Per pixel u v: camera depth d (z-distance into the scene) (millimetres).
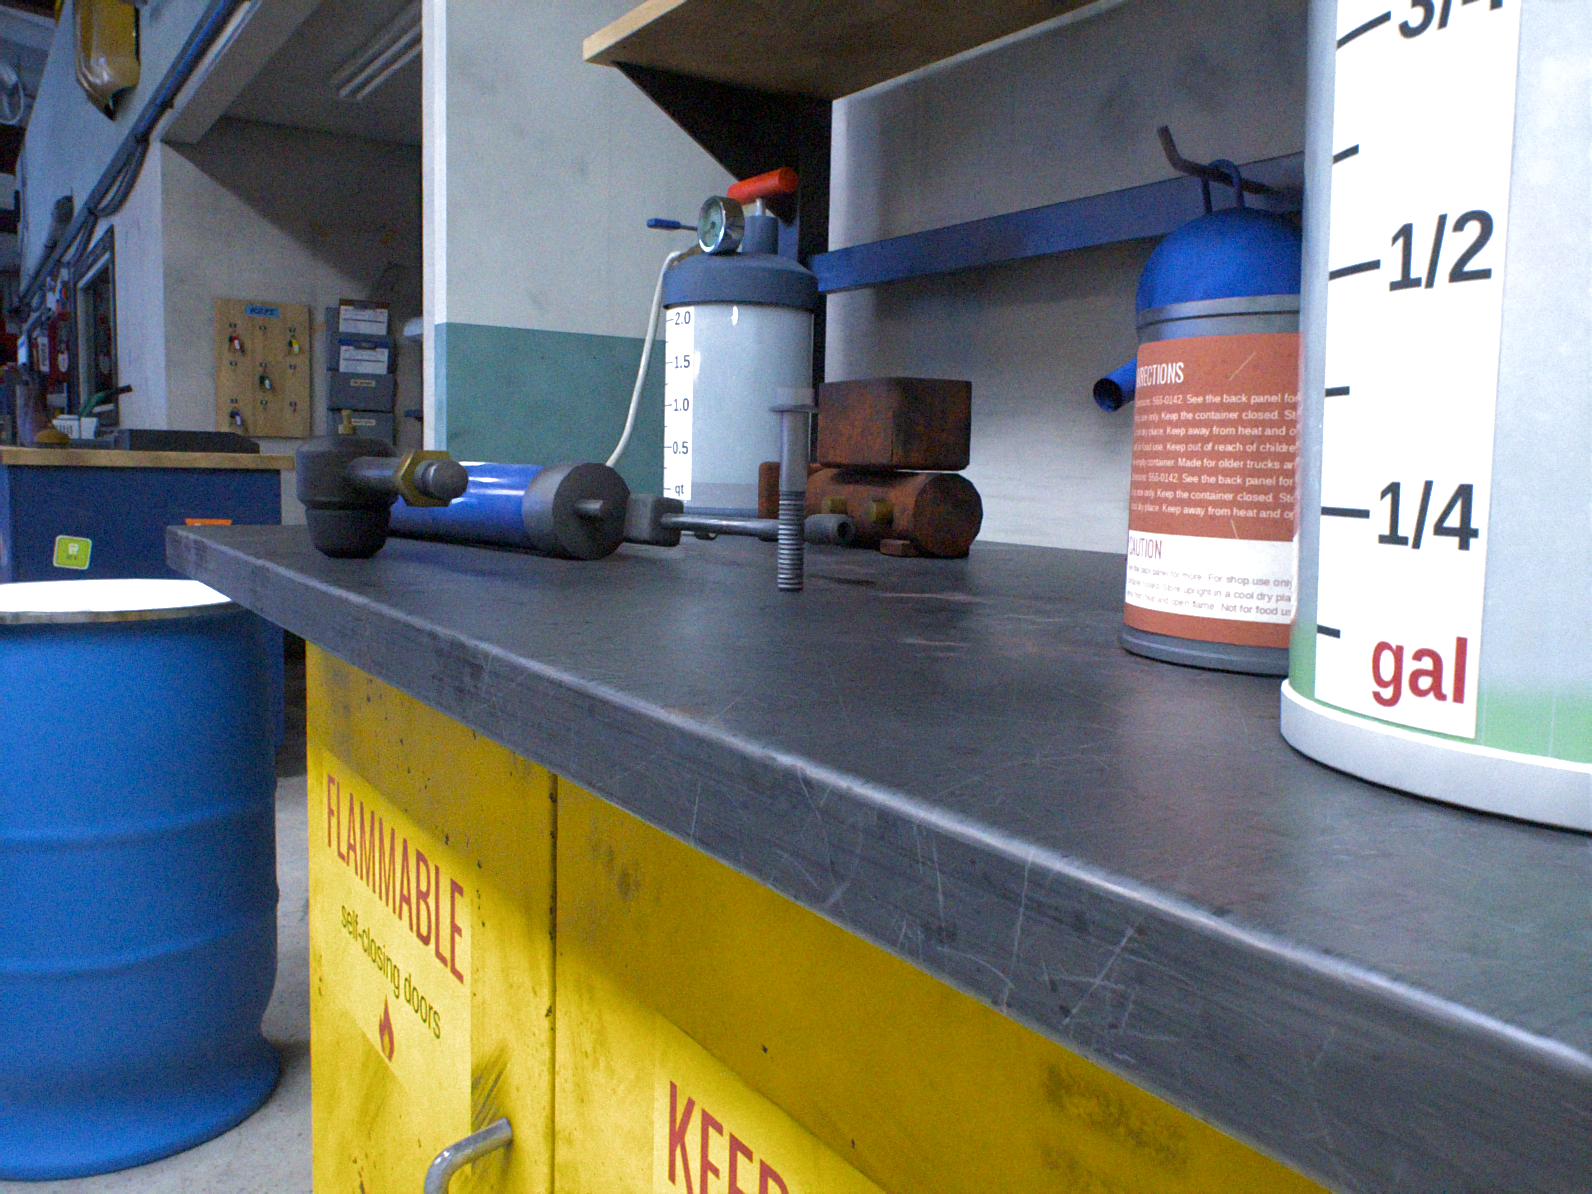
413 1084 892
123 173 6498
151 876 1709
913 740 309
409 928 887
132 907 1698
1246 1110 189
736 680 387
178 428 5622
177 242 5548
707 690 369
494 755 739
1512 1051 157
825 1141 468
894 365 1344
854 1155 454
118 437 3645
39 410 3898
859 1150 451
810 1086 476
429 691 502
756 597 625
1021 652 461
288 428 5856
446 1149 722
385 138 5931
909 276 1201
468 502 878
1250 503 416
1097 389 812
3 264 22105
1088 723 335
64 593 1891
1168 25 1035
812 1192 476
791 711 341
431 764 836
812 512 1041
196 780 1744
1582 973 173
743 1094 515
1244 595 419
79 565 3368
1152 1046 204
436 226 2537
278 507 3625
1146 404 451
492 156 2528
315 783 1103
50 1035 1675
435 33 2503
